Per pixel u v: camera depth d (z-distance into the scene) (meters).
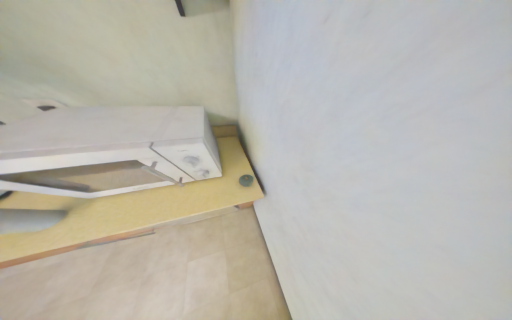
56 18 0.248
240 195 0.397
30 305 0.620
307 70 0.115
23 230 0.256
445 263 0.062
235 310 0.657
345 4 0.074
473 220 0.051
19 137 0.205
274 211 0.384
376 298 0.107
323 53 0.096
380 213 0.086
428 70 0.052
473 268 0.054
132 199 0.358
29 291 0.655
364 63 0.073
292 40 0.124
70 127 0.244
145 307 0.642
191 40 0.325
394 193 0.075
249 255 0.852
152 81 0.387
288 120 0.169
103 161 0.216
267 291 0.721
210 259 0.819
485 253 0.051
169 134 0.252
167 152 0.238
